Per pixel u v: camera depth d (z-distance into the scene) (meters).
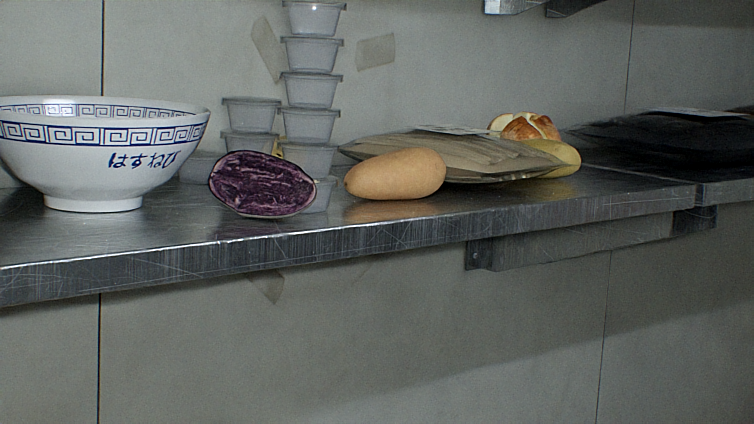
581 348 1.811
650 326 1.940
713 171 1.526
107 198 0.993
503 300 1.657
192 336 1.287
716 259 2.054
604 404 1.883
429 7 1.457
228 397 1.337
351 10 1.369
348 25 1.369
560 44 1.650
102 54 1.156
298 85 1.332
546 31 1.624
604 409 1.885
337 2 1.352
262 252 0.945
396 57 1.432
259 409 1.373
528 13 1.591
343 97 1.383
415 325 1.537
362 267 1.452
